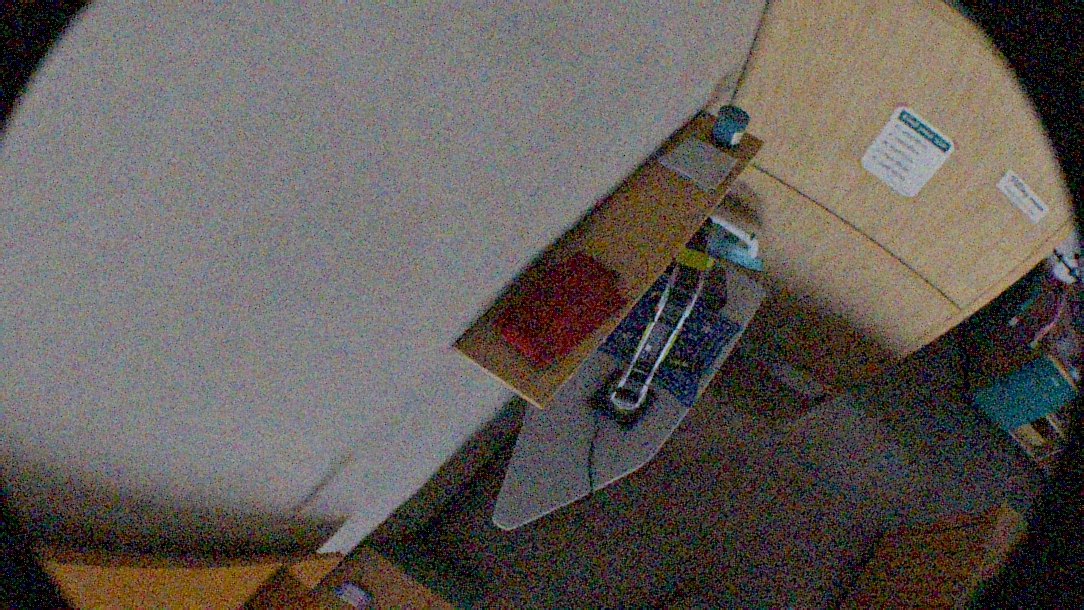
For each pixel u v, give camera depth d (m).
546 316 0.820
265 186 0.312
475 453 1.673
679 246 0.924
